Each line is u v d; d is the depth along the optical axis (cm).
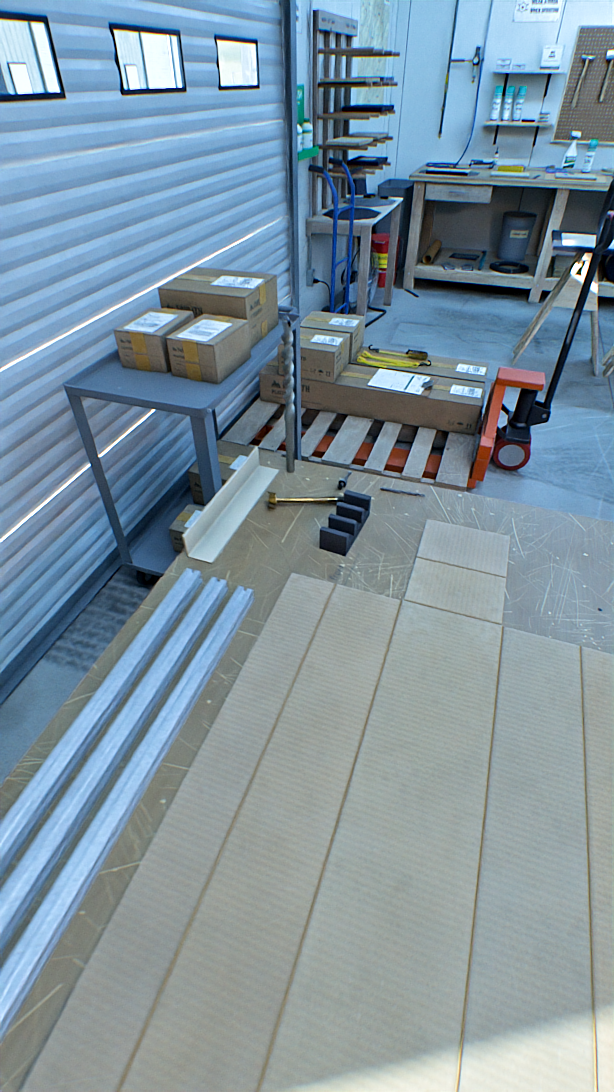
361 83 297.1
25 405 155.1
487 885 53.3
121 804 57.5
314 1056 43.9
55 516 177.0
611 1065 43.2
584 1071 43.0
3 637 167.1
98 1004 46.5
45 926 49.8
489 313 436.1
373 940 50.0
